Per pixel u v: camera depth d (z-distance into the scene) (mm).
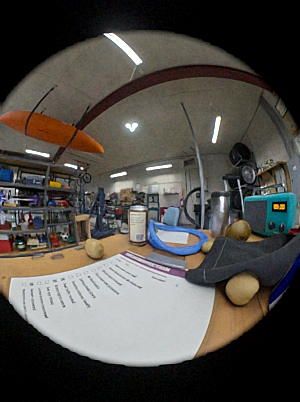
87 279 101
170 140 3021
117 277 122
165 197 4542
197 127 2090
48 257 120
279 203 76
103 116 1799
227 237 179
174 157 4375
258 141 963
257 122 650
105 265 153
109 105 1263
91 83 721
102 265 151
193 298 66
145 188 5082
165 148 3622
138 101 1428
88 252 167
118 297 78
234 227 181
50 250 1075
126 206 4760
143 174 5183
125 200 5605
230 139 2085
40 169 1239
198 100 1137
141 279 121
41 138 905
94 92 980
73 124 1665
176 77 597
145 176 5117
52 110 947
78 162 4334
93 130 2295
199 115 1600
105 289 90
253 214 199
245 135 1469
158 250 239
